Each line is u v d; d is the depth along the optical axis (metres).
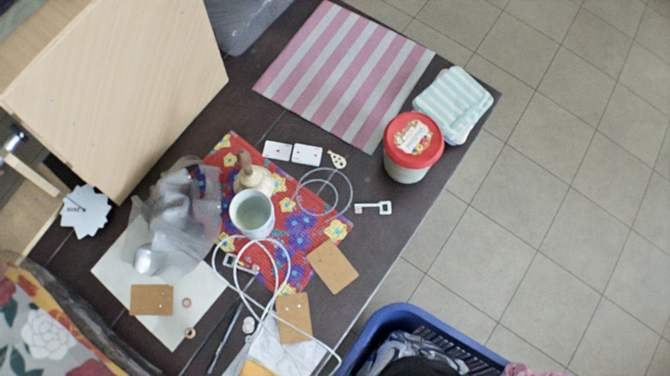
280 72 1.065
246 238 0.929
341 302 0.888
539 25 2.026
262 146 1.004
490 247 1.659
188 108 0.984
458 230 1.682
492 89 1.057
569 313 1.567
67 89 0.658
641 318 1.552
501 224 1.689
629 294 1.586
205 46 0.910
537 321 1.560
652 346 1.512
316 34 1.105
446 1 2.066
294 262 0.912
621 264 1.628
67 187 0.954
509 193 1.733
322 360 0.849
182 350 0.852
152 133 0.920
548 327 1.552
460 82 1.005
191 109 0.997
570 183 1.747
